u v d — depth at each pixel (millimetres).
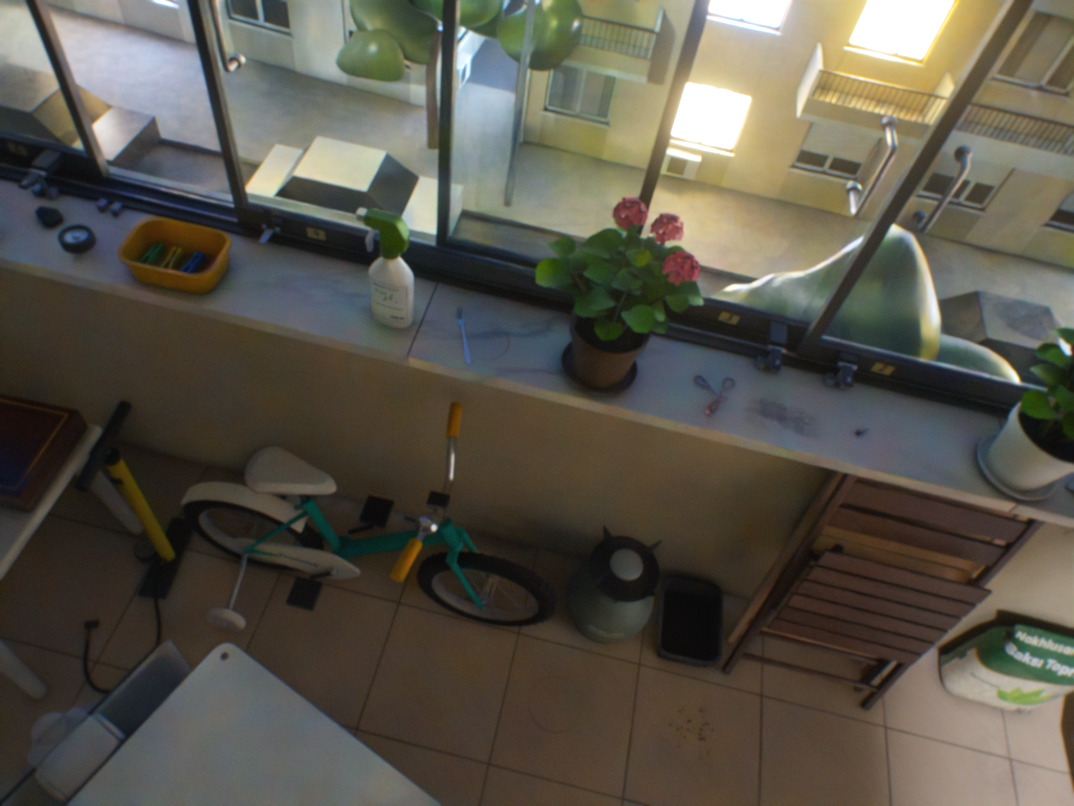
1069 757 2045
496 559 1806
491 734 1908
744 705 2025
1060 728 2090
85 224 1507
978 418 1478
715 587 2138
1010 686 1981
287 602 1909
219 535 2025
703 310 1501
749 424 1402
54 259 1443
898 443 1417
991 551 1616
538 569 2189
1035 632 1866
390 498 2186
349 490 2201
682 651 2082
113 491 1936
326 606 2052
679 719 1984
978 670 1994
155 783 997
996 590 1898
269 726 1054
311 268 1508
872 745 2003
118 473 1705
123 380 1996
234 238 1532
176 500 2184
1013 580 1849
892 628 1764
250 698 1073
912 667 2145
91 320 1818
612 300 1181
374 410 1860
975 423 1470
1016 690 1988
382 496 2187
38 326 1885
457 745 1883
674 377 1449
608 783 1873
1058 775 2013
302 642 1988
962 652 2056
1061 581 1810
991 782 1982
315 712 1072
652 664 2064
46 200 1534
